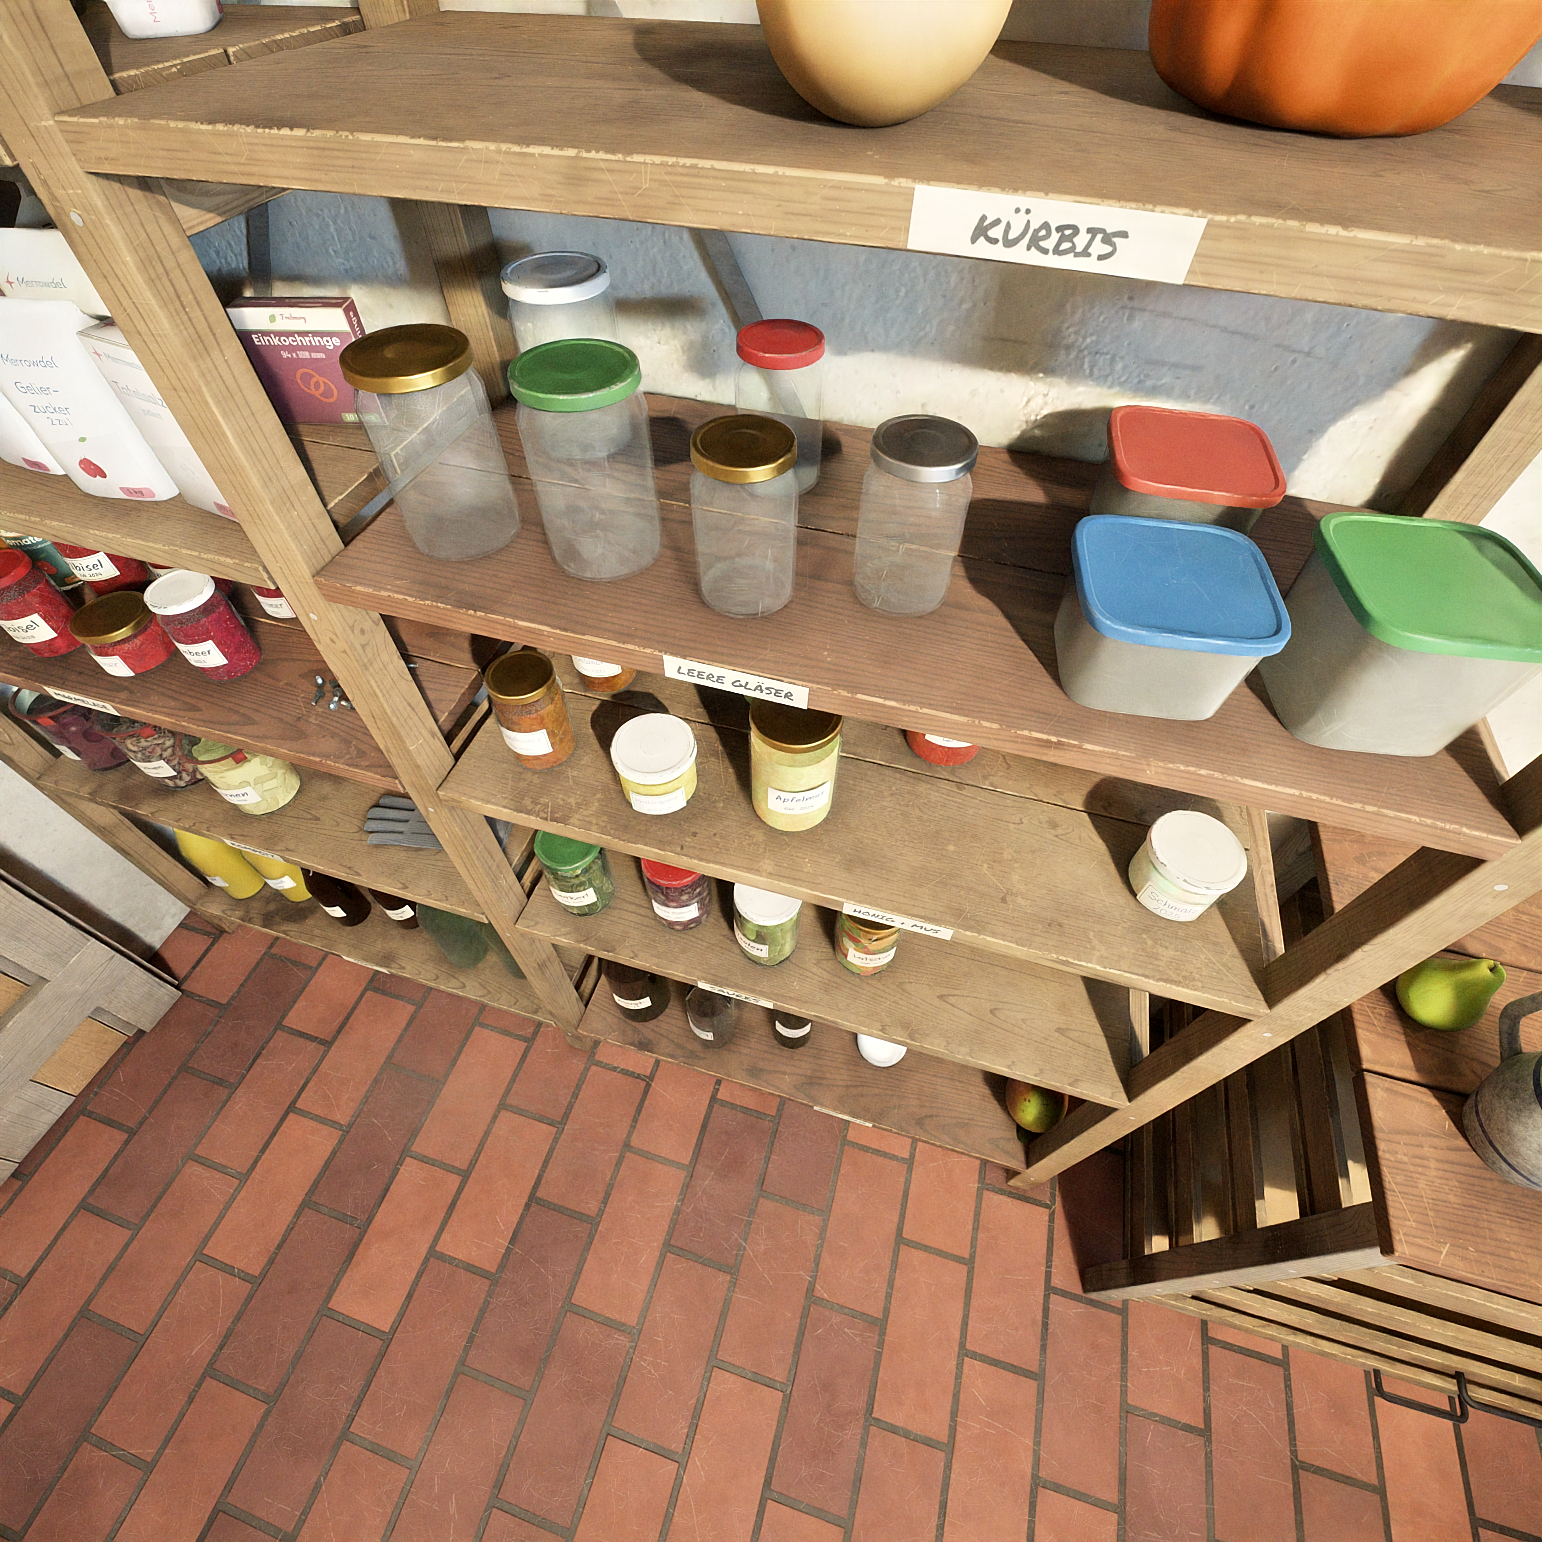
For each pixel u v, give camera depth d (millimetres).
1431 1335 844
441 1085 1455
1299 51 296
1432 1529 1068
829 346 684
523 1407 1156
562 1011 1319
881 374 690
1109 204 265
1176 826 688
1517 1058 644
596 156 300
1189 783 469
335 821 1145
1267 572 460
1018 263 288
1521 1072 626
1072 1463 1119
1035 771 813
